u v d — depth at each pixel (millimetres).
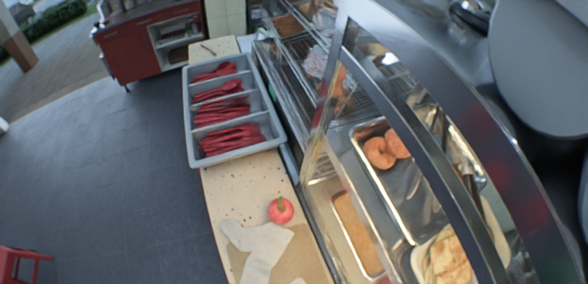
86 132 1654
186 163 1631
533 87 88
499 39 104
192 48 1133
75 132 1630
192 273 1167
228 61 905
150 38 1708
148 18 1531
